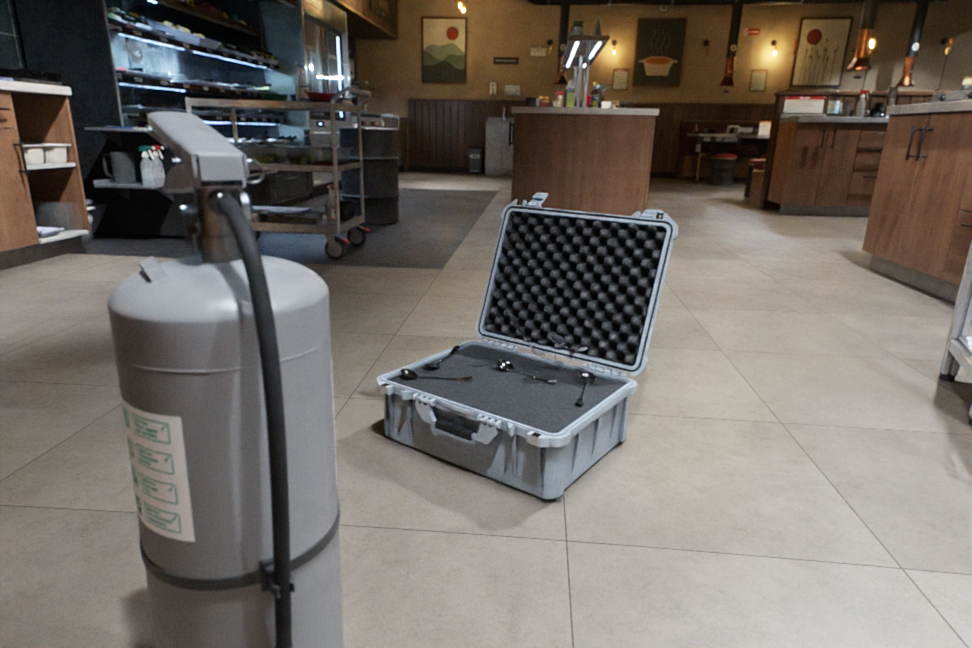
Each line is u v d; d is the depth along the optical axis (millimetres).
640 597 1088
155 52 5172
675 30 10413
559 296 1775
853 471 1516
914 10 10099
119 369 590
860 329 2622
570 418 1393
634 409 1817
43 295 2848
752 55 10451
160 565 626
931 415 1832
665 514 1323
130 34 4113
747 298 3076
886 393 1978
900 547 1244
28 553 1173
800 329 2604
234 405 570
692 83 10640
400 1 10668
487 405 1448
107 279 3157
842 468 1527
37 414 1714
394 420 1576
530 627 1017
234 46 6052
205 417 567
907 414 1834
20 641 980
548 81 10817
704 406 1849
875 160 6021
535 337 1772
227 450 580
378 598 1071
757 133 7235
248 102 3504
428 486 1404
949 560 1212
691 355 2270
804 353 2319
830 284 3399
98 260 3572
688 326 2610
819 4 10176
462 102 11017
